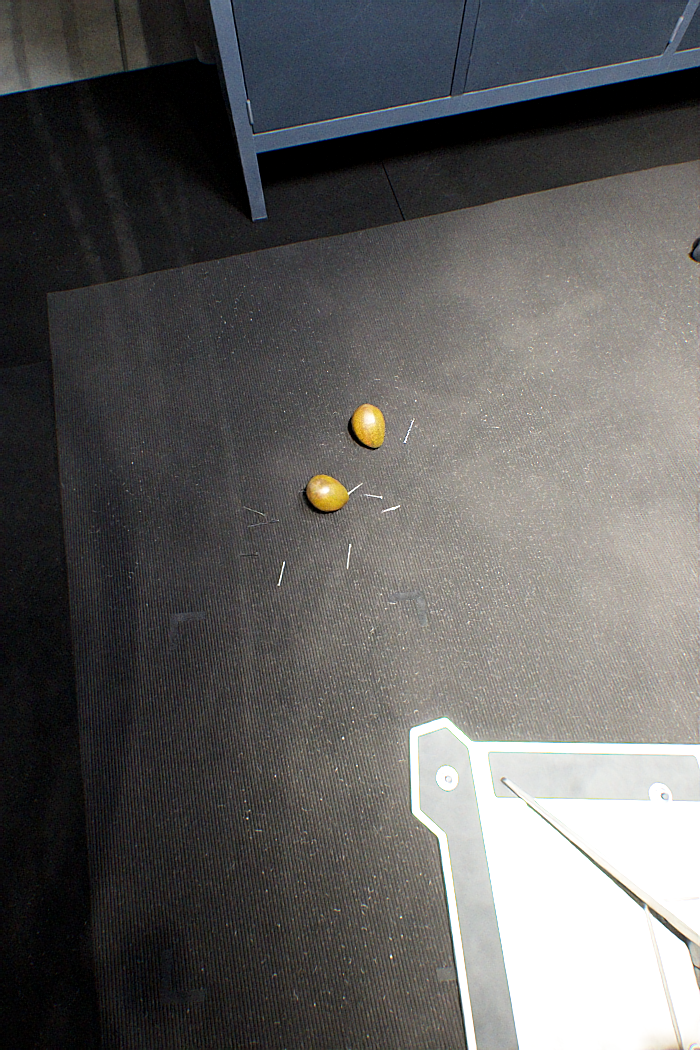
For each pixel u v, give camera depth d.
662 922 0.798
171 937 0.843
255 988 0.815
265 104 1.151
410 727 0.940
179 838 0.893
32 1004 0.819
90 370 1.252
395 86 1.176
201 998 0.813
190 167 1.499
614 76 1.265
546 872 0.844
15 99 1.645
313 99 1.163
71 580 1.067
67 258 1.392
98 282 1.357
